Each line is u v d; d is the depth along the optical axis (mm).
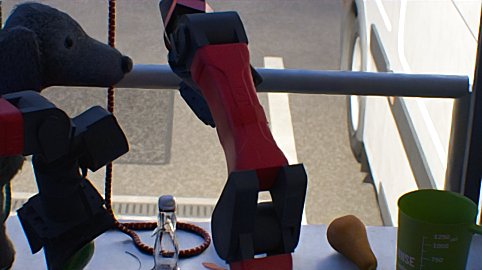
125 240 2143
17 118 1509
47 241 1649
